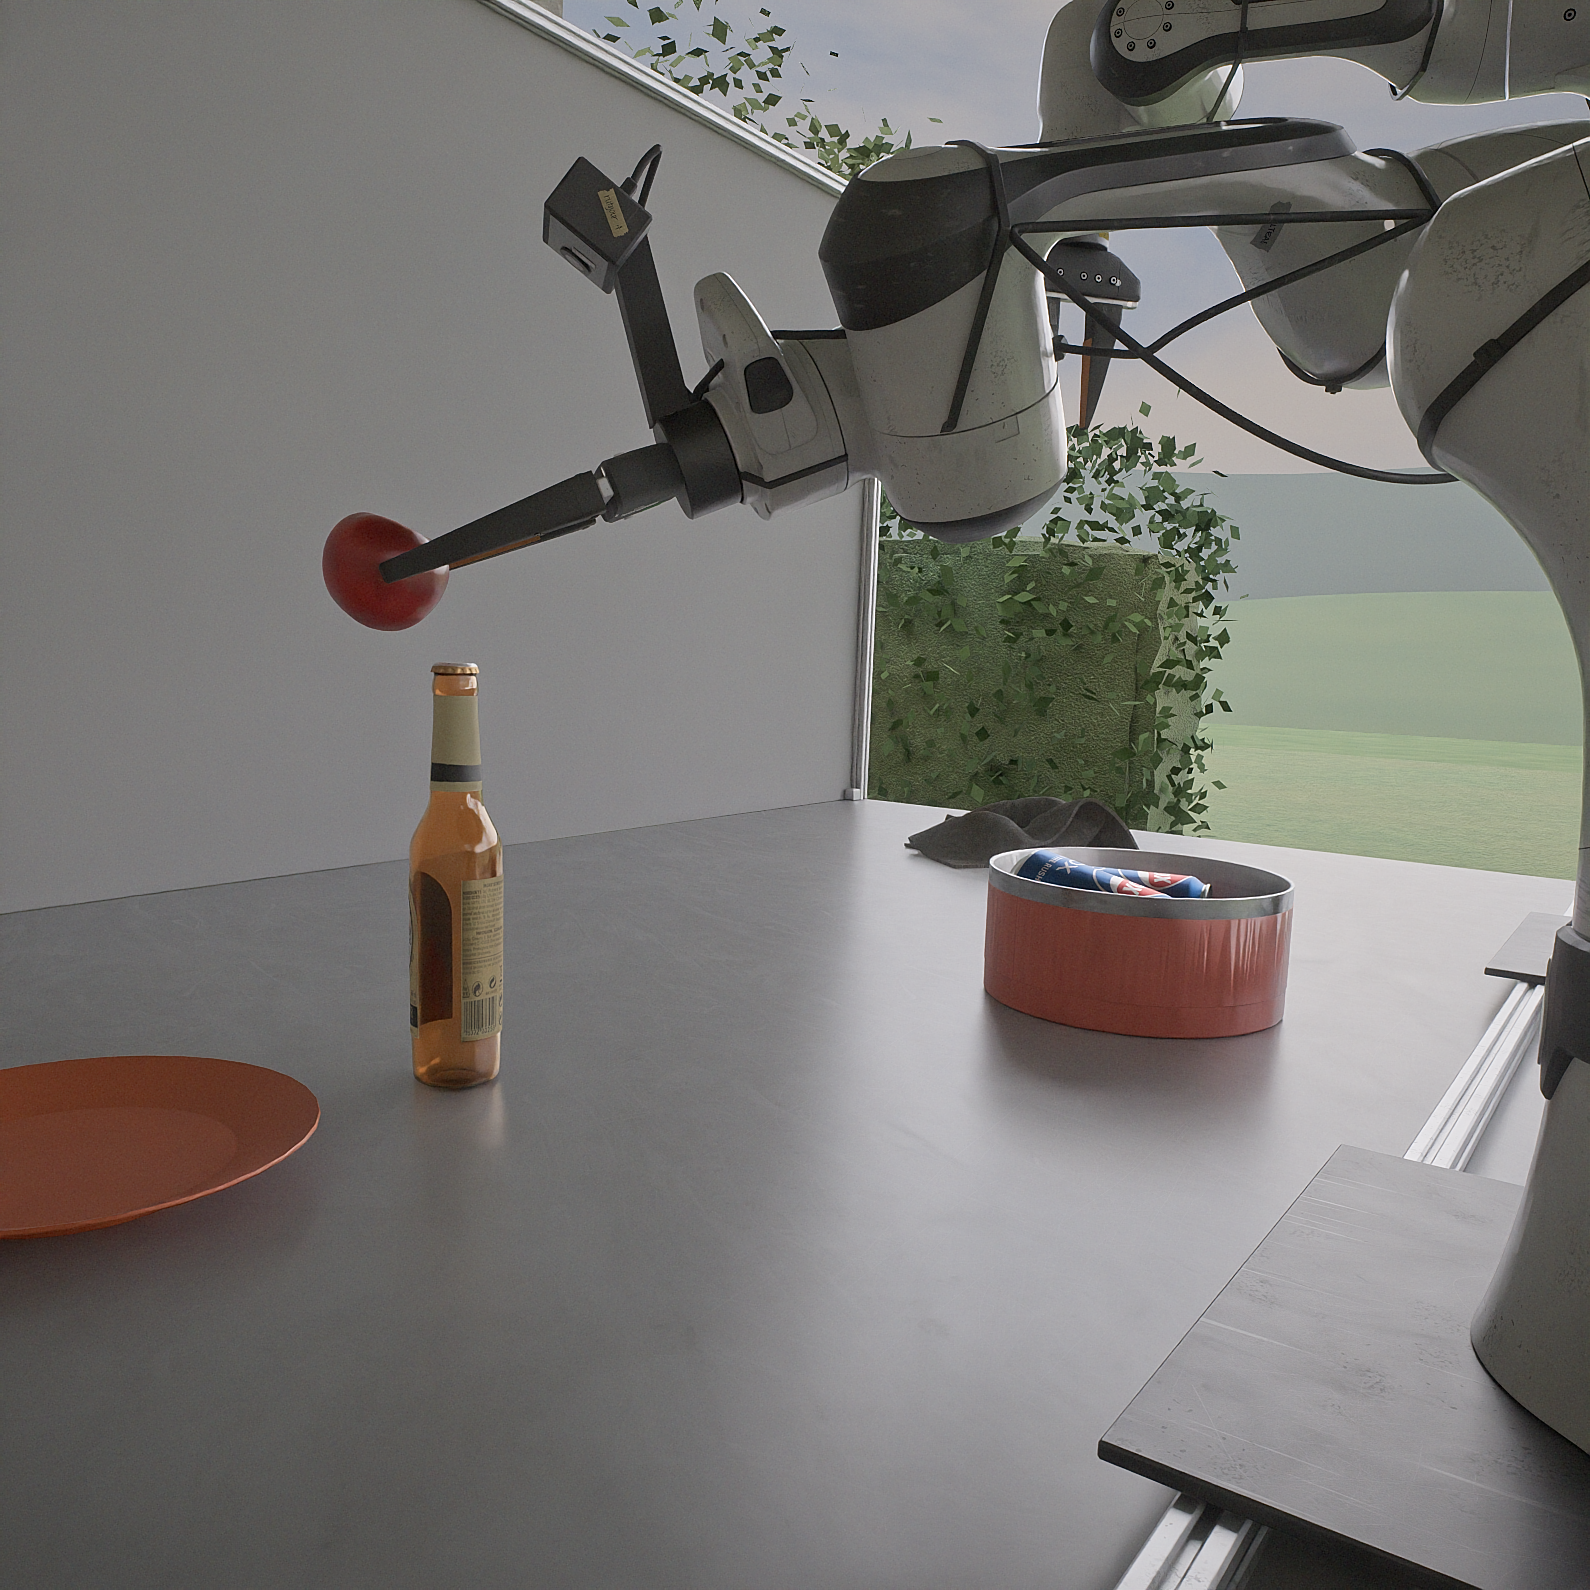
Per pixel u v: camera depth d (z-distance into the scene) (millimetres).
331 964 967
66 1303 475
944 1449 408
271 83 1211
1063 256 1211
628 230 665
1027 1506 383
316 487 1290
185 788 1209
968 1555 361
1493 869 7286
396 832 1409
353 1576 344
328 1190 579
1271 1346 426
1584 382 375
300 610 1289
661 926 1138
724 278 664
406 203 1343
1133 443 6425
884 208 572
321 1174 596
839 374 688
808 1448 406
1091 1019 869
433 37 1350
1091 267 1219
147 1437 399
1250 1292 462
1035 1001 894
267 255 1224
